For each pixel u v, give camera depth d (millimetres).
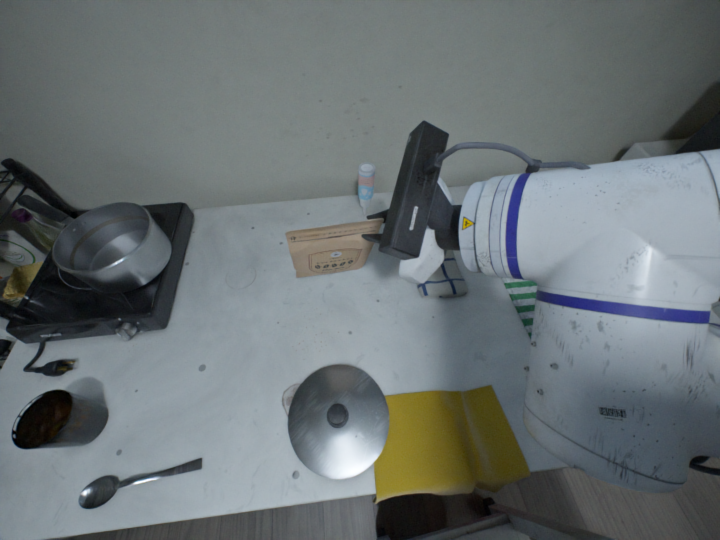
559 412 215
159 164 759
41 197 753
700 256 172
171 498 468
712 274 174
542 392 229
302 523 1009
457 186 868
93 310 585
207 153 748
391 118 724
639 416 187
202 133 703
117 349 606
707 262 172
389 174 869
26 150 691
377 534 990
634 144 813
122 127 671
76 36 529
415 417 526
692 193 172
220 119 680
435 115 730
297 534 993
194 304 661
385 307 650
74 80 585
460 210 299
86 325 581
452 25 577
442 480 470
